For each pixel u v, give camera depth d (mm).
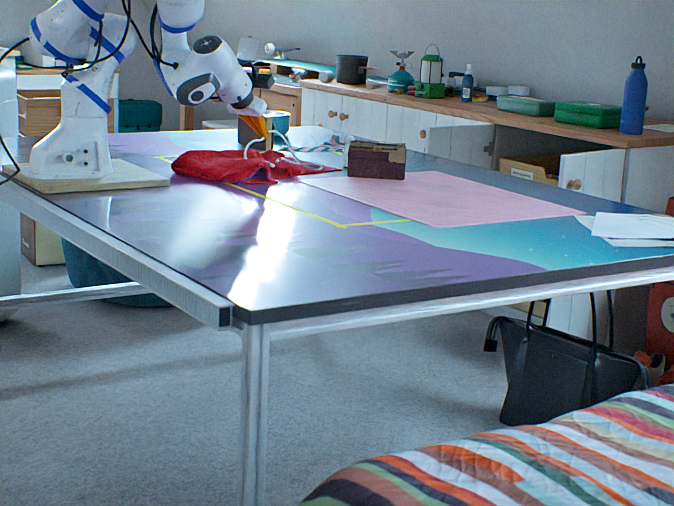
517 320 3316
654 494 1656
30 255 4772
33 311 4149
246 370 1891
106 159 2828
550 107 4190
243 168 2928
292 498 2778
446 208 2699
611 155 3652
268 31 6271
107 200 2619
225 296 1901
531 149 4332
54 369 3573
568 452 1789
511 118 4108
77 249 4221
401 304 2001
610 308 3102
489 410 3406
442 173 3178
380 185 2953
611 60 4289
